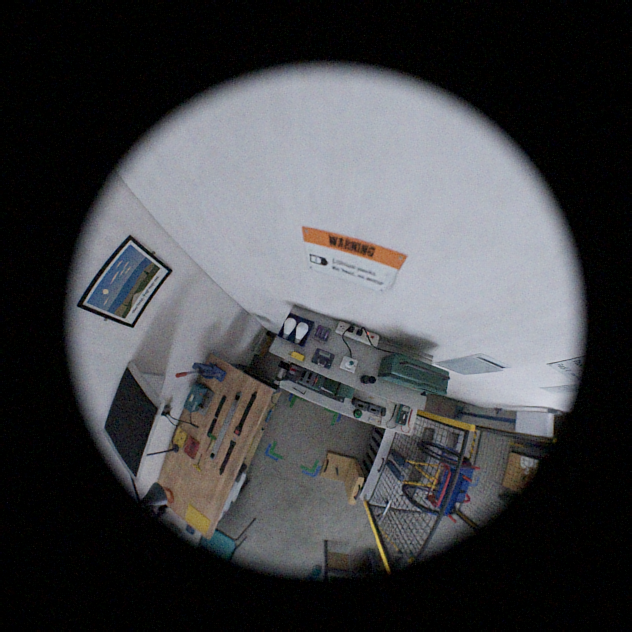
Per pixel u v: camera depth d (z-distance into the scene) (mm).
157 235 472
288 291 632
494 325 296
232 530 931
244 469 1052
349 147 139
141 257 436
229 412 913
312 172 186
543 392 432
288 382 1033
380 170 154
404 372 472
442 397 1736
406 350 653
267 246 402
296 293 620
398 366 481
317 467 1416
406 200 177
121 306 405
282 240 359
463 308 309
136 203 319
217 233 415
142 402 404
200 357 1011
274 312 1041
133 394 411
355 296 472
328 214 251
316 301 617
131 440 324
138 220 361
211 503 604
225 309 1143
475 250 185
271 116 115
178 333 773
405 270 299
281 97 91
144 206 356
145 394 425
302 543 933
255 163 188
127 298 426
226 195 266
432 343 538
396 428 897
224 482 697
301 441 1549
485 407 1481
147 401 411
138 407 393
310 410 1709
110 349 381
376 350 654
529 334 244
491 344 365
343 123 113
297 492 1271
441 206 160
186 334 837
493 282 210
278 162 181
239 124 125
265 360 1956
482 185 108
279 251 406
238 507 1111
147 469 534
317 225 283
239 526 977
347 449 1513
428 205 168
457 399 1591
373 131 112
